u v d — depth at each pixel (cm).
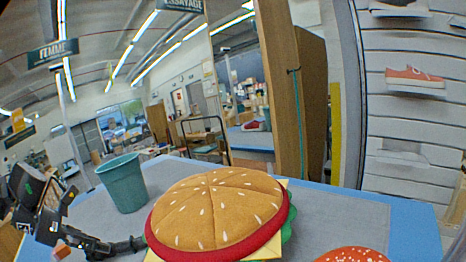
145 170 84.8
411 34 40.2
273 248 22.6
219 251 21.2
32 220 14.7
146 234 26.0
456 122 41.4
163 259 21.6
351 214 34.2
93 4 178.1
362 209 34.7
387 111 62.9
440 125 47.7
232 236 22.0
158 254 22.1
